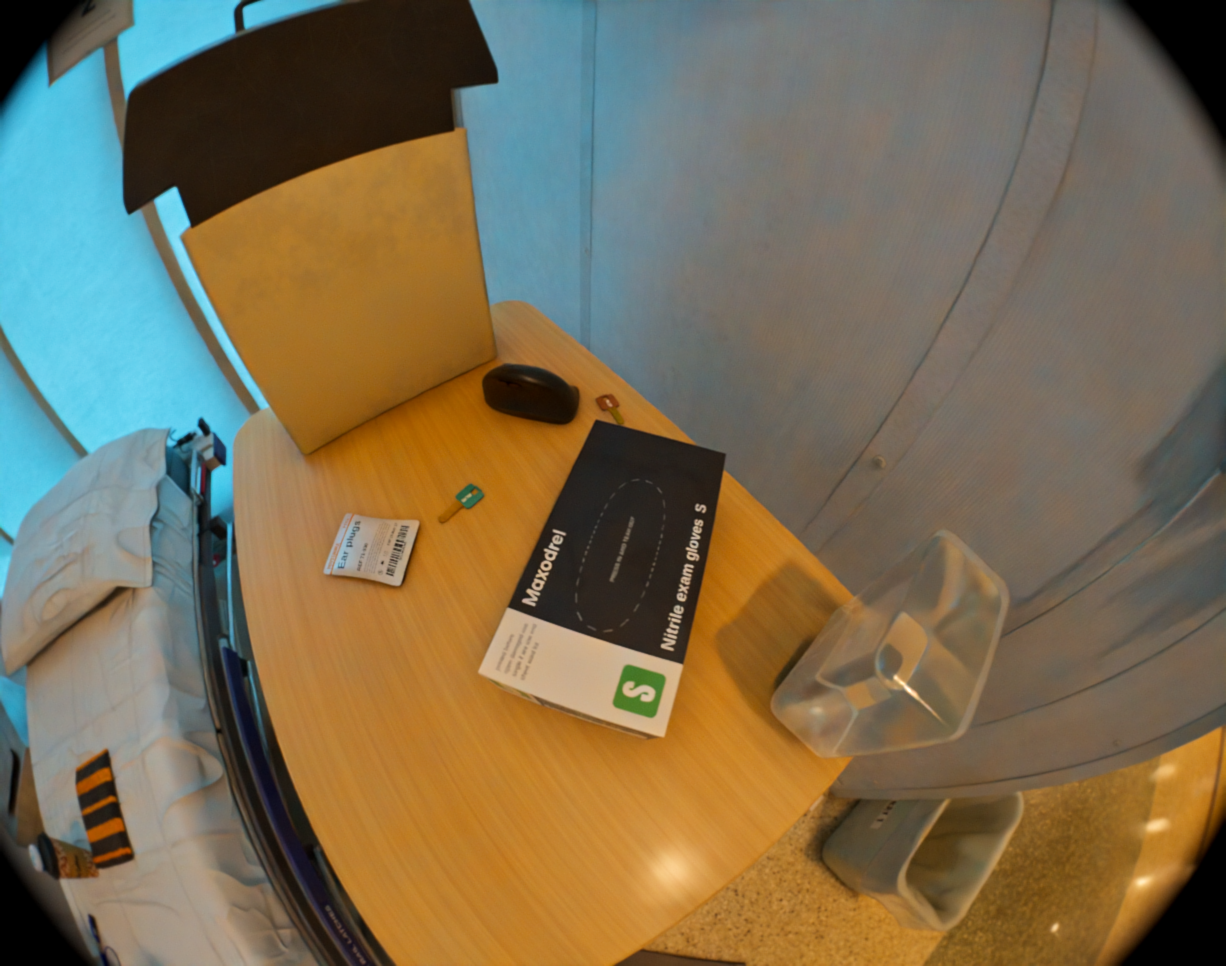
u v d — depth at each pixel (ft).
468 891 0.632
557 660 0.811
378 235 1.068
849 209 0.966
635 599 0.900
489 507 1.299
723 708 0.944
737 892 2.165
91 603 1.092
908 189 0.777
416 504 1.294
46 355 1.130
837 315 1.209
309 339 1.133
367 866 0.628
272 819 1.152
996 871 1.655
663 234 1.674
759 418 1.772
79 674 0.917
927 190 0.732
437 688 0.948
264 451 1.417
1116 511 0.566
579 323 2.681
